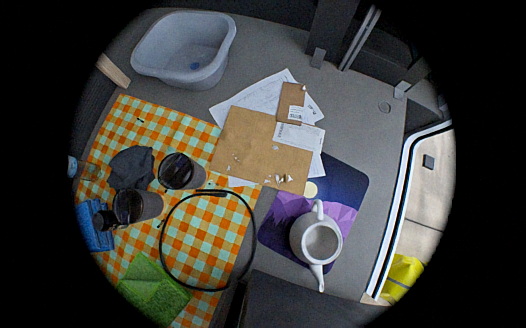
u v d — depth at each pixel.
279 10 0.618
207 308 0.409
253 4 0.629
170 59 0.570
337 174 0.477
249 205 0.464
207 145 0.503
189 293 0.412
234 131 0.502
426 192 1.058
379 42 0.581
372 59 0.478
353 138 0.500
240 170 0.480
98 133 0.521
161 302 0.403
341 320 0.251
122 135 0.516
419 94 0.532
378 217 0.452
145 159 0.473
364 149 0.493
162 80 0.510
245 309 0.229
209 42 0.560
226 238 0.447
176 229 0.454
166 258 0.438
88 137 0.513
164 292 0.409
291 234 0.403
